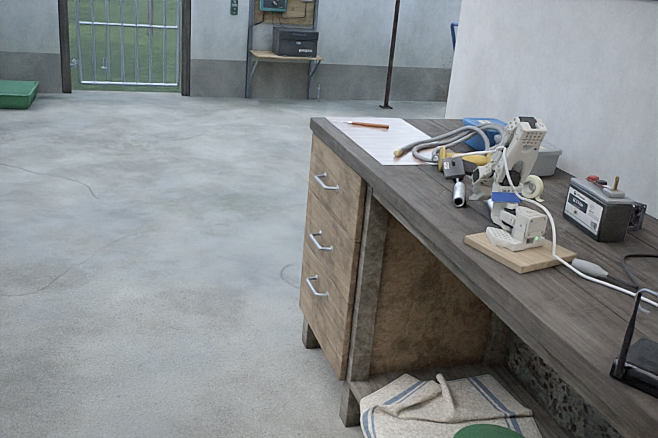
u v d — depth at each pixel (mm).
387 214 1941
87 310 2709
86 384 2269
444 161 1470
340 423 2193
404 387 2103
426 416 1957
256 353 2526
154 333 2594
